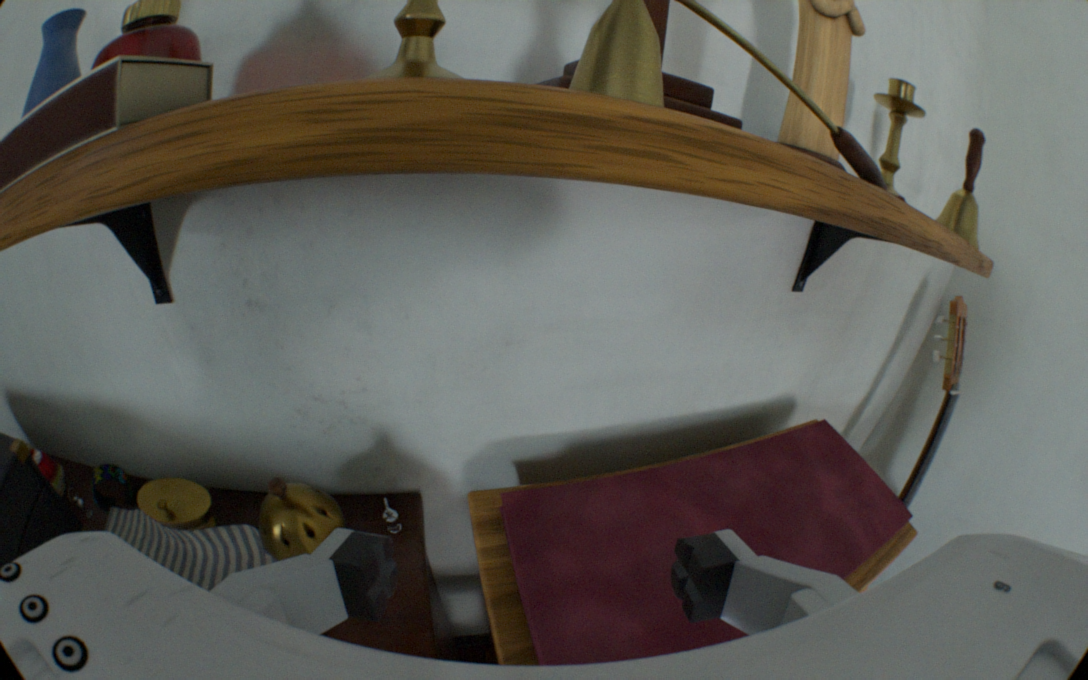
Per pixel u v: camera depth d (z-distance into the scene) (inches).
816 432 17.25
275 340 11.11
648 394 16.92
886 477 29.15
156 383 10.18
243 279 9.79
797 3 9.06
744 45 4.21
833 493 13.46
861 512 12.28
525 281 12.55
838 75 7.67
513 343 13.66
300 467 14.13
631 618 9.22
